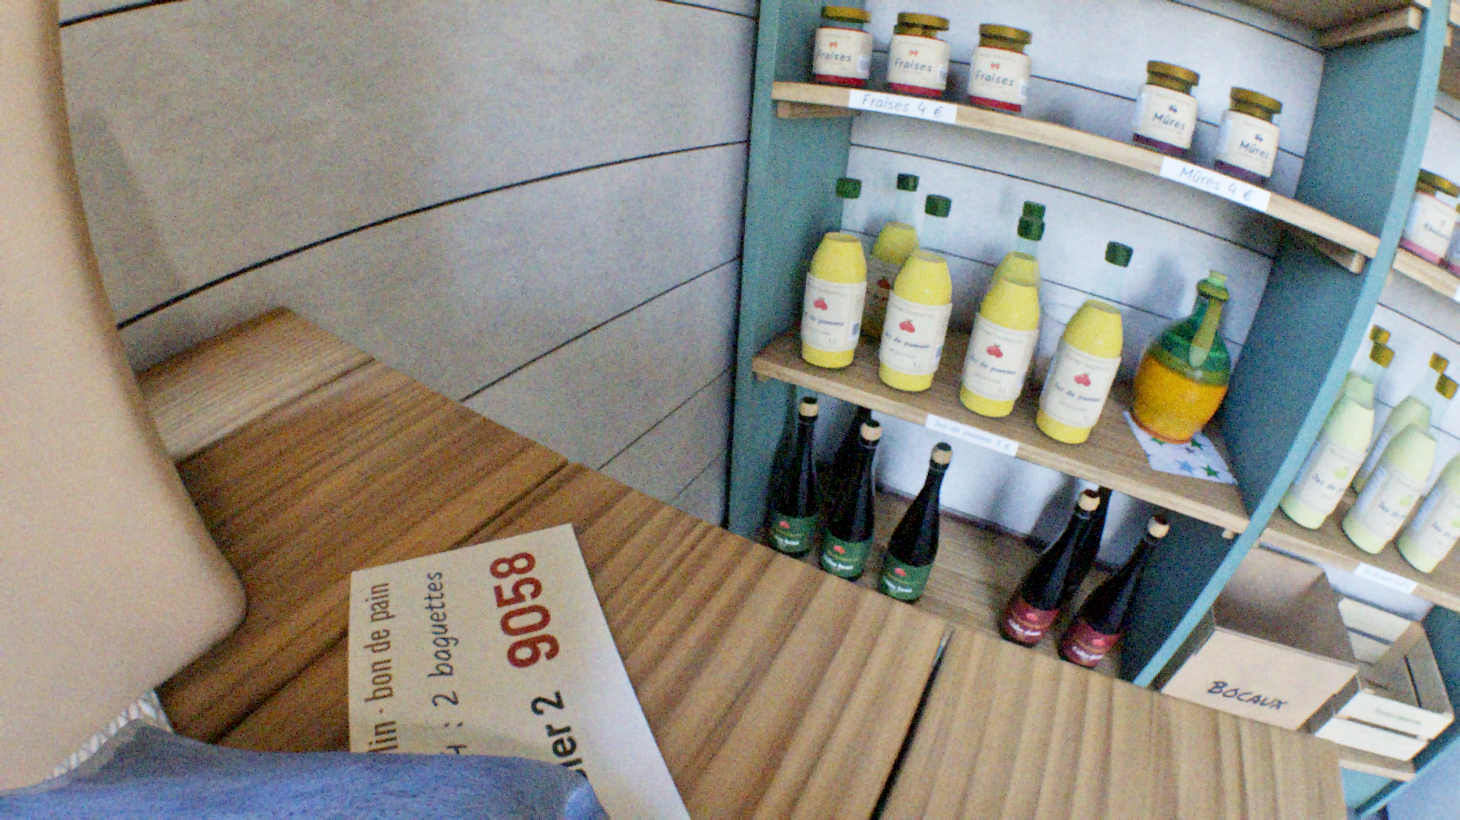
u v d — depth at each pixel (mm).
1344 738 646
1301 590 847
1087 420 715
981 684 134
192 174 224
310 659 119
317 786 53
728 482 1113
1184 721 119
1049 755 115
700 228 757
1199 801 98
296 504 163
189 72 197
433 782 64
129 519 85
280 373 234
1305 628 807
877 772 113
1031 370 930
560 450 640
